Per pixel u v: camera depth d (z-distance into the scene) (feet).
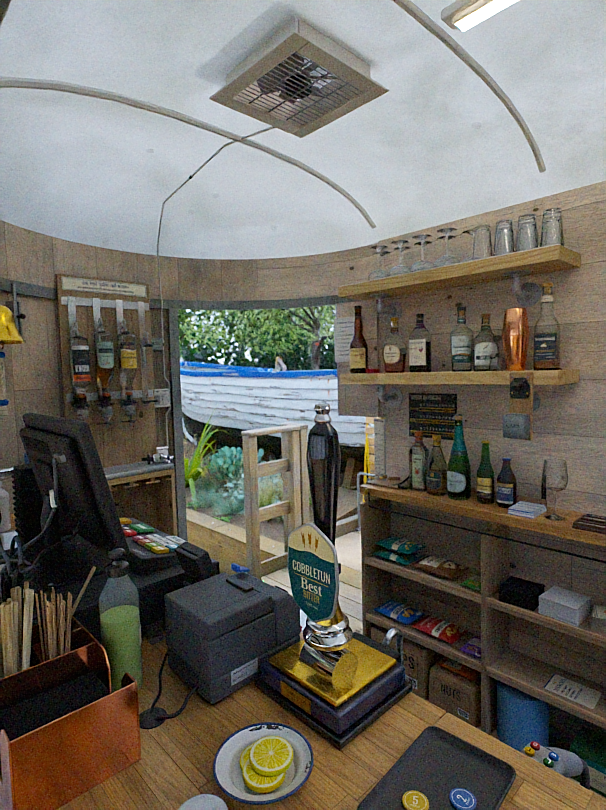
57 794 1.781
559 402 5.469
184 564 2.916
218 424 21.161
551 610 5.180
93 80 4.200
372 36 3.911
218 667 2.307
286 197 6.898
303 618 8.849
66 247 6.554
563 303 5.371
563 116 4.784
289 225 7.487
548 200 5.413
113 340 6.907
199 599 2.509
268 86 4.198
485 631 5.618
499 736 5.683
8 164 5.180
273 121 4.751
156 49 3.899
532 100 4.675
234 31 3.774
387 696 2.291
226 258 7.957
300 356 46.636
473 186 5.855
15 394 5.895
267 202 7.039
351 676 2.256
